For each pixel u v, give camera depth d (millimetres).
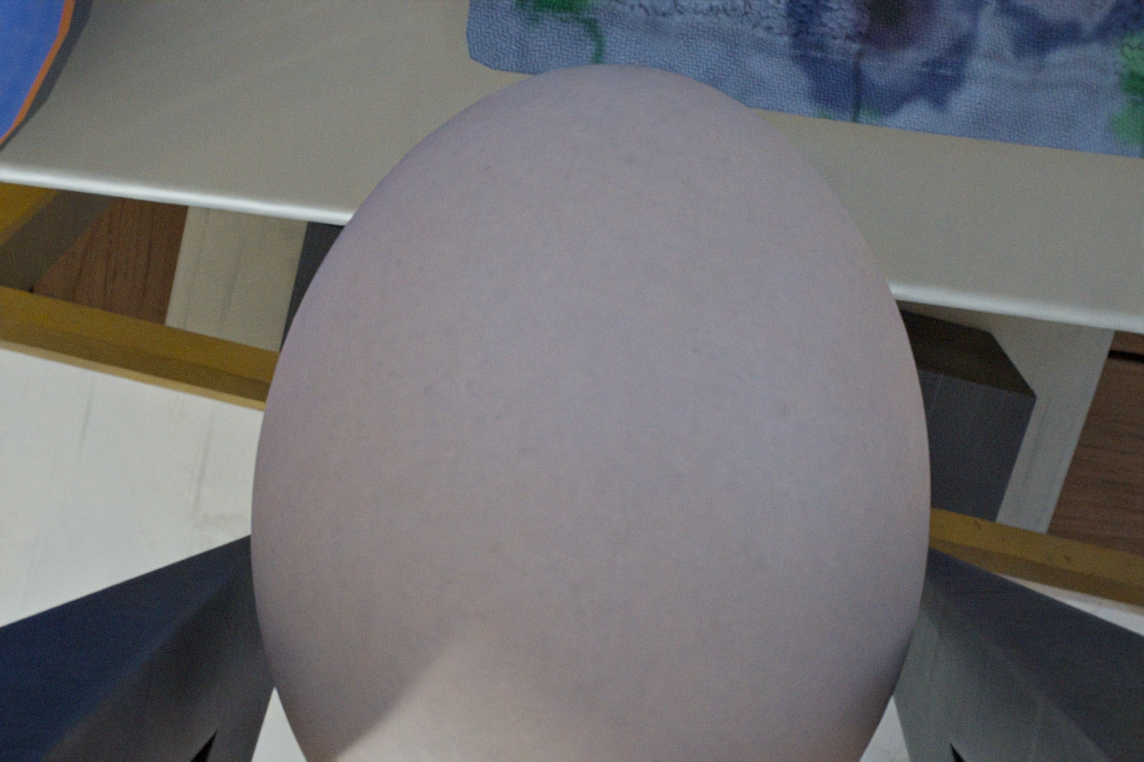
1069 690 109
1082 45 263
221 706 130
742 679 112
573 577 110
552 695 111
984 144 270
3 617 416
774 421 112
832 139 269
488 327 112
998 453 899
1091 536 1257
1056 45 263
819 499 113
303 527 117
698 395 111
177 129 268
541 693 111
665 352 111
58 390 401
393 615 113
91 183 271
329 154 270
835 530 114
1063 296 276
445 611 111
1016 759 114
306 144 269
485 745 113
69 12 231
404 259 117
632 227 114
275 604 121
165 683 117
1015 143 267
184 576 130
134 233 1195
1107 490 1248
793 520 112
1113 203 272
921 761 136
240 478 407
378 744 116
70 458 406
